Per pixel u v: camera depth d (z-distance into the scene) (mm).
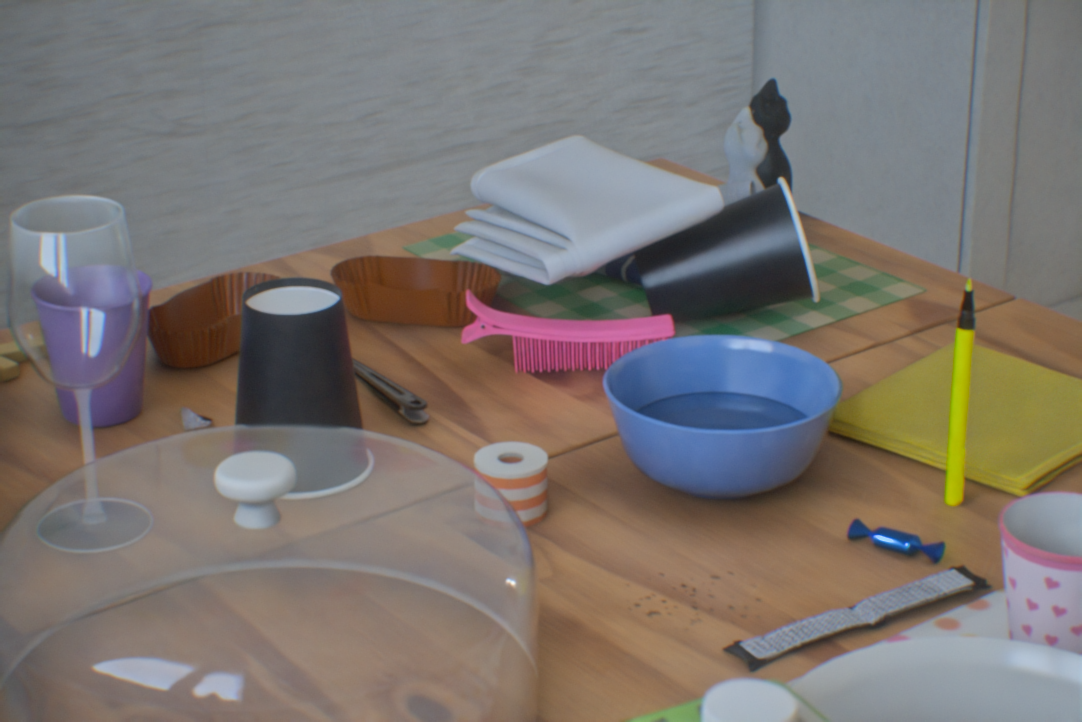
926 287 1754
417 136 3031
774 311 1710
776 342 1502
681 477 1412
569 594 1336
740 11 3309
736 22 3311
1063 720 1122
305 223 2967
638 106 3248
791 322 1692
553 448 1507
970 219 3092
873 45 3152
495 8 3043
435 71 3016
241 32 2821
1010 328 1683
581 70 3165
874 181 3214
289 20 2858
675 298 1649
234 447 1468
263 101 2871
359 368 1603
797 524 1413
